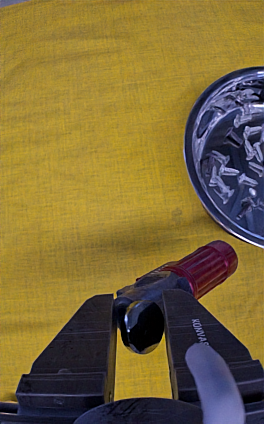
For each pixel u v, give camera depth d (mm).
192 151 368
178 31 491
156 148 447
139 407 108
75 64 487
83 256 419
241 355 149
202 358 57
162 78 472
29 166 452
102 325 180
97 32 500
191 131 374
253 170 415
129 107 464
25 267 420
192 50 481
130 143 451
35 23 514
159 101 463
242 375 129
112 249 419
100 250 419
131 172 441
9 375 388
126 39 493
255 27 488
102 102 468
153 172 439
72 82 479
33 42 503
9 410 134
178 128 452
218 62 474
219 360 55
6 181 449
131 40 492
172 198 429
